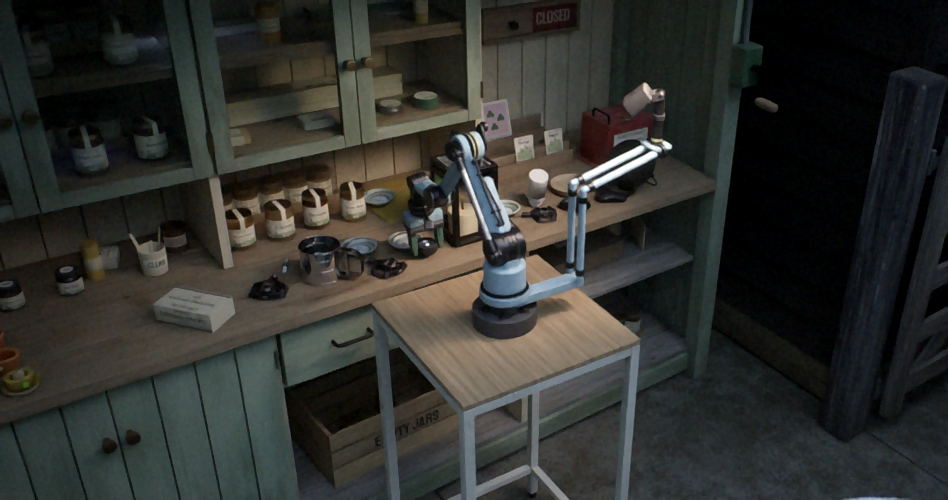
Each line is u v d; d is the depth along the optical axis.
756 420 3.478
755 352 3.838
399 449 2.955
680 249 3.479
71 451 2.130
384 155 3.011
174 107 2.416
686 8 3.175
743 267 3.753
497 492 3.050
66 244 2.478
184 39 2.166
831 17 3.094
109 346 2.169
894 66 2.973
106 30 2.161
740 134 3.568
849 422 3.361
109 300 2.325
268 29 2.393
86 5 2.217
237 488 2.474
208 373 2.278
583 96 3.472
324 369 2.502
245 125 2.567
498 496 3.035
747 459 3.290
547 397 3.296
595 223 2.916
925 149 2.901
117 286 2.380
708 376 3.686
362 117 2.552
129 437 2.172
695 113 3.284
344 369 3.121
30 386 2.011
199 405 2.297
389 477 2.610
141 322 2.258
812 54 3.198
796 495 3.156
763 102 3.005
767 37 3.327
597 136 3.207
